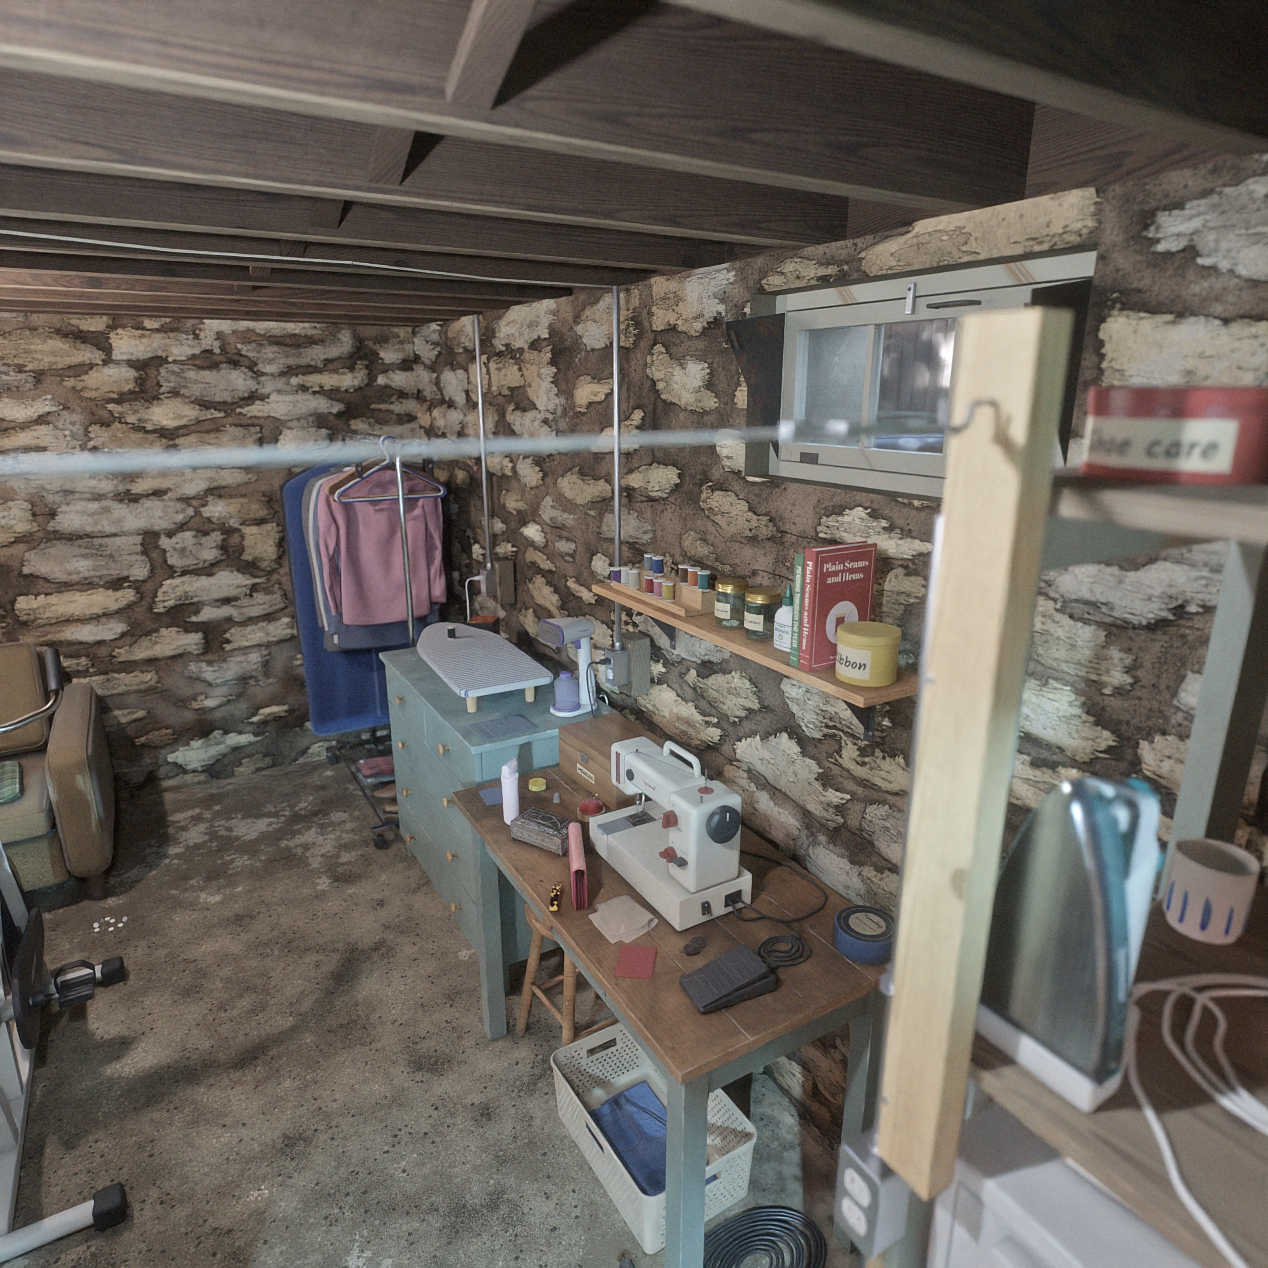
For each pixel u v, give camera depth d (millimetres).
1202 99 885
